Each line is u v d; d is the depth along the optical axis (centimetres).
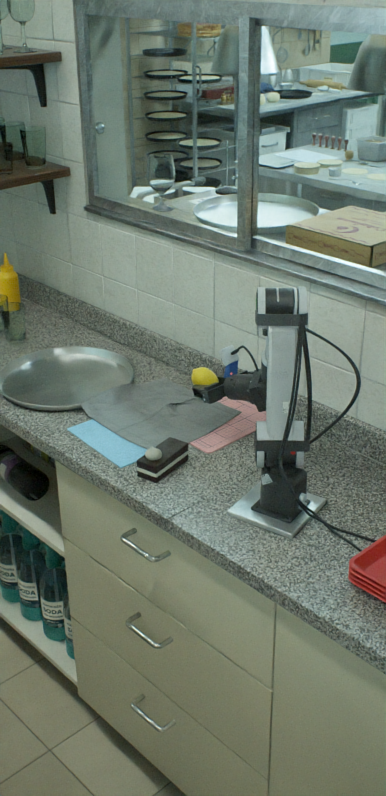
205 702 189.7
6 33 247.4
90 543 205.2
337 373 196.0
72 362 239.9
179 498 180.6
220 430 205.1
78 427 207.1
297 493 169.9
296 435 167.4
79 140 238.5
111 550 198.7
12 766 231.4
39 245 270.9
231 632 173.2
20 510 241.0
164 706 204.2
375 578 149.3
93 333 258.0
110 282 249.3
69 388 225.8
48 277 273.1
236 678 177.3
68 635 245.9
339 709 155.6
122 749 236.0
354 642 144.2
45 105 243.8
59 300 268.5
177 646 190.7
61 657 250.2
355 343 189.3
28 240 274.7
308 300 195.4
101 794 223.5
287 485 166.8
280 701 168.4
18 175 236.8
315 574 158.4
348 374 193.7
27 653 268.4
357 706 151.6
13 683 257.5
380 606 150.6
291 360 161.4
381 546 158.3
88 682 231.5
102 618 213.2
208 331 224.4
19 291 273.8
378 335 183.9
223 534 169.4
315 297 193.5
